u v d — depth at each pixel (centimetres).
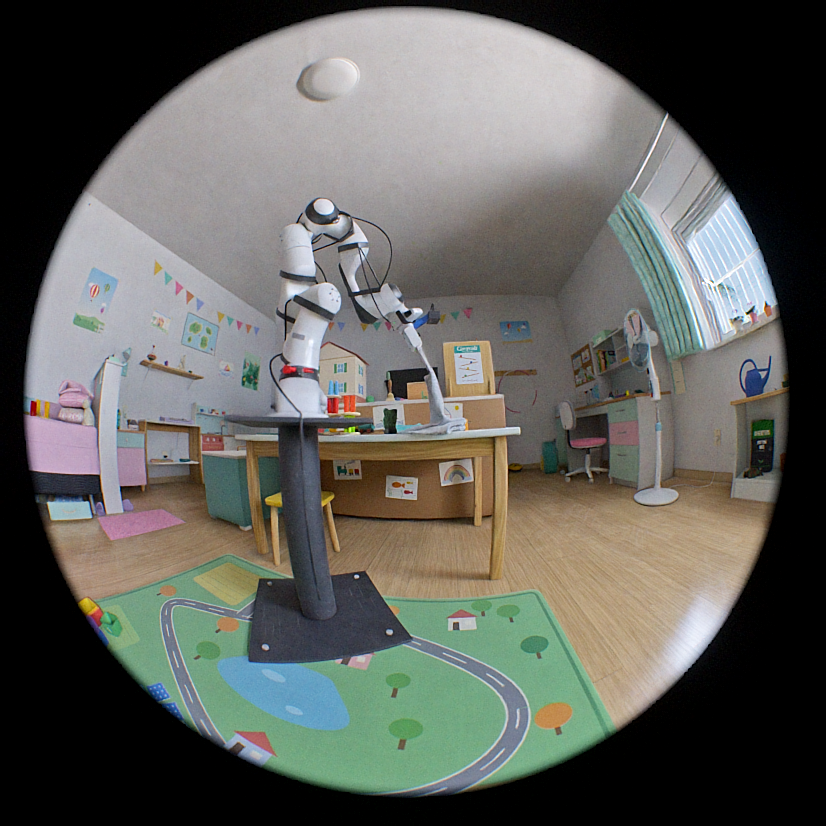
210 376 254.0
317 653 34.6
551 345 327.9
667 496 78.1
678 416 108.5
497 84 49.2
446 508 146.2
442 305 363.5
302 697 19.3
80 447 37.3
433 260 276.2
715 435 62.2
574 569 62.4
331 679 27.1
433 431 76.4
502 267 281.4
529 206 169.7
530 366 329.9
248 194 133.2
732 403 37.3
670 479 104.9
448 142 112.4
